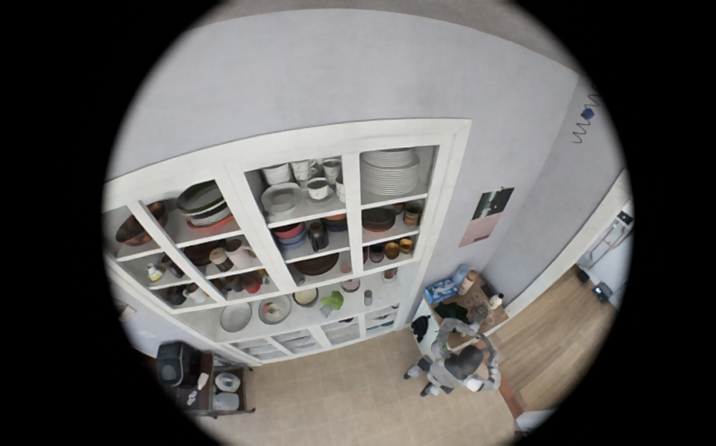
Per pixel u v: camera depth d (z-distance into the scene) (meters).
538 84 0.591
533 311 2.075
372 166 0.750
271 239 0.720
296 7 0.298
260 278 0.949
